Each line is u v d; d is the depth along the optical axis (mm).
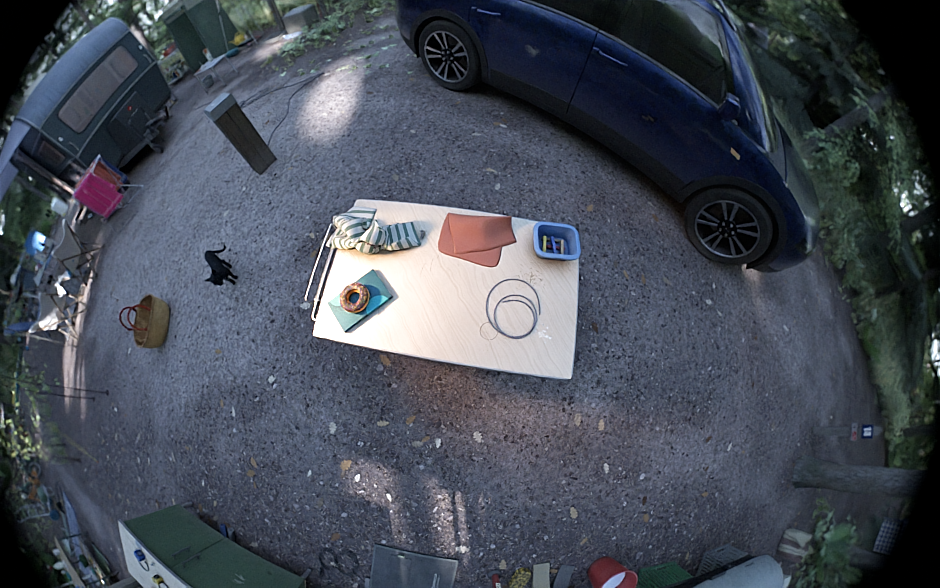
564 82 1426
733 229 1332
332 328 873
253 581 843
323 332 870
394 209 985
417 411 1470
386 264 928
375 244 862
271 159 1922
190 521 1020
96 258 1835
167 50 2213
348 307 840
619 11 814
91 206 1337
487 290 904
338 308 874
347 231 879
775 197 900
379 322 878
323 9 2912
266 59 2698
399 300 896
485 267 924
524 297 893
